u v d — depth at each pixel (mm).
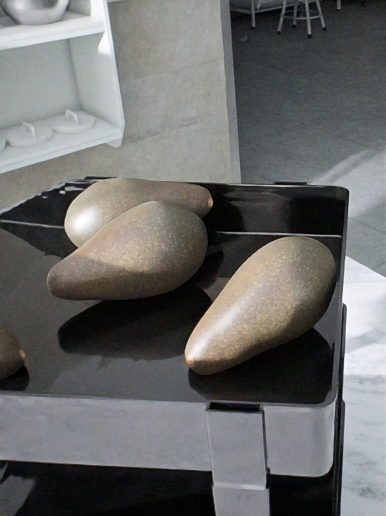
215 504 354
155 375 413
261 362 424
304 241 427
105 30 1789
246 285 408
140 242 457
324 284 417
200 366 407
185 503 466
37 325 458
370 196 2740
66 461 356
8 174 1984
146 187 520
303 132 3395
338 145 3236
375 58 4673
